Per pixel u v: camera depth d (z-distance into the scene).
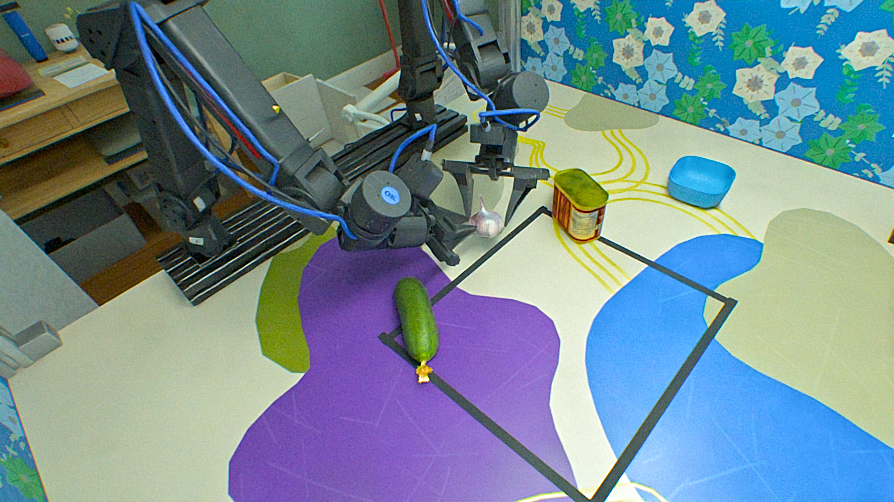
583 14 1.017
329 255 0.798
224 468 0.554
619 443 0.537
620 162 0.916
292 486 0.533
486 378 0.610
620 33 0.983
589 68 1.082
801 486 0.489
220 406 0.613
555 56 1.129
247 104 0.494
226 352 0.673
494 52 0.700
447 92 2.005
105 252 2.107
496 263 0.753
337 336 0.677
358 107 1.813
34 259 1.487
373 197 0.517
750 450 0.519
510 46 1.157
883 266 0.684
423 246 0.795
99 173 1.901
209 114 2.090
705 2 0.839
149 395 0.633
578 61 1.092
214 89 0.476
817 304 0.647
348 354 0.654
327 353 0.658
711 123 0.956
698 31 0.875
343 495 0.522
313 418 0.590
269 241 0.786
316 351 0.662
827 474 0.495
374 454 0.552
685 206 0.811
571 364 0.614
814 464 0.503
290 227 0.805
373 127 1.789
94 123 1.795
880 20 0.689
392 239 0.603
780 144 0.886
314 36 2.850
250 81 0.501
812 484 0.490
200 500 0.530
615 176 0.886
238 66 0.492
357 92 3.189
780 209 0.787
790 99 0.832
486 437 0.555
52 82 1.748
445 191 0.896
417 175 0.581
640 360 0.610
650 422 0.551
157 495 0.538
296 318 0.707
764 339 0.616
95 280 2.093
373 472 0.537
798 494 0.484
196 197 0.674
